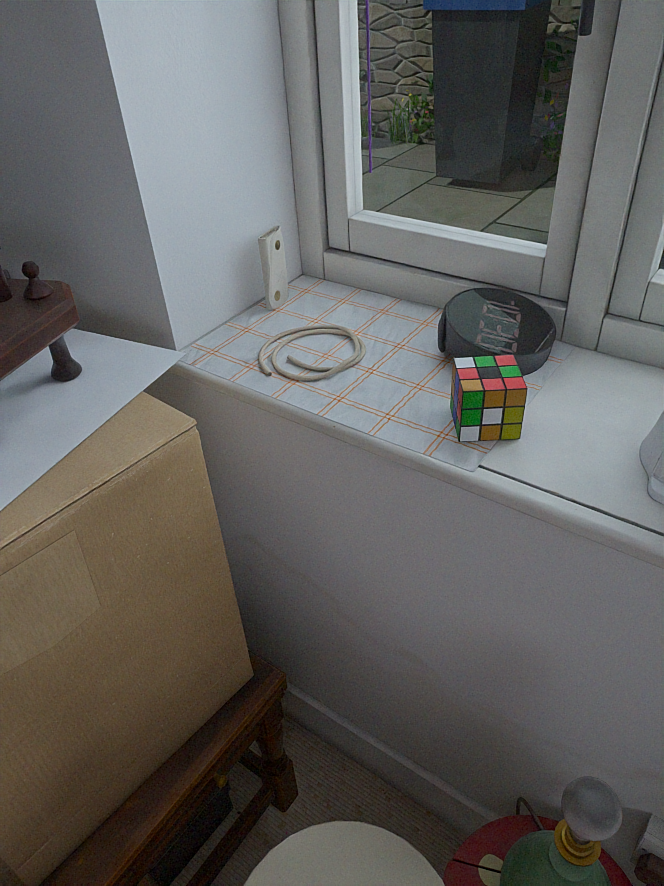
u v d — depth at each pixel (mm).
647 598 722
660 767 861
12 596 664
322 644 1232
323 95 979
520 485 728
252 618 1351
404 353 951
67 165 906
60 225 994
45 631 714
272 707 1086
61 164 913
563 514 694
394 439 800
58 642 735
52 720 774
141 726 909
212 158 927
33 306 763
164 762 984
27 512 663
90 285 1034
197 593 893
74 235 986
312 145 1020
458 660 999
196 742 1009
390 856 847
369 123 869
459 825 1267
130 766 924
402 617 1026
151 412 786
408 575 957
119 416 783
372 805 1326
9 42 840
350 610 1106
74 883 870
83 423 773
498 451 774
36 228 1037
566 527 698
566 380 878
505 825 1017
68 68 803
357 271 1102
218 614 951
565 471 741
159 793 953
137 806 941
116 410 790
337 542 1019
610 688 835
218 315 1041
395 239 1042
